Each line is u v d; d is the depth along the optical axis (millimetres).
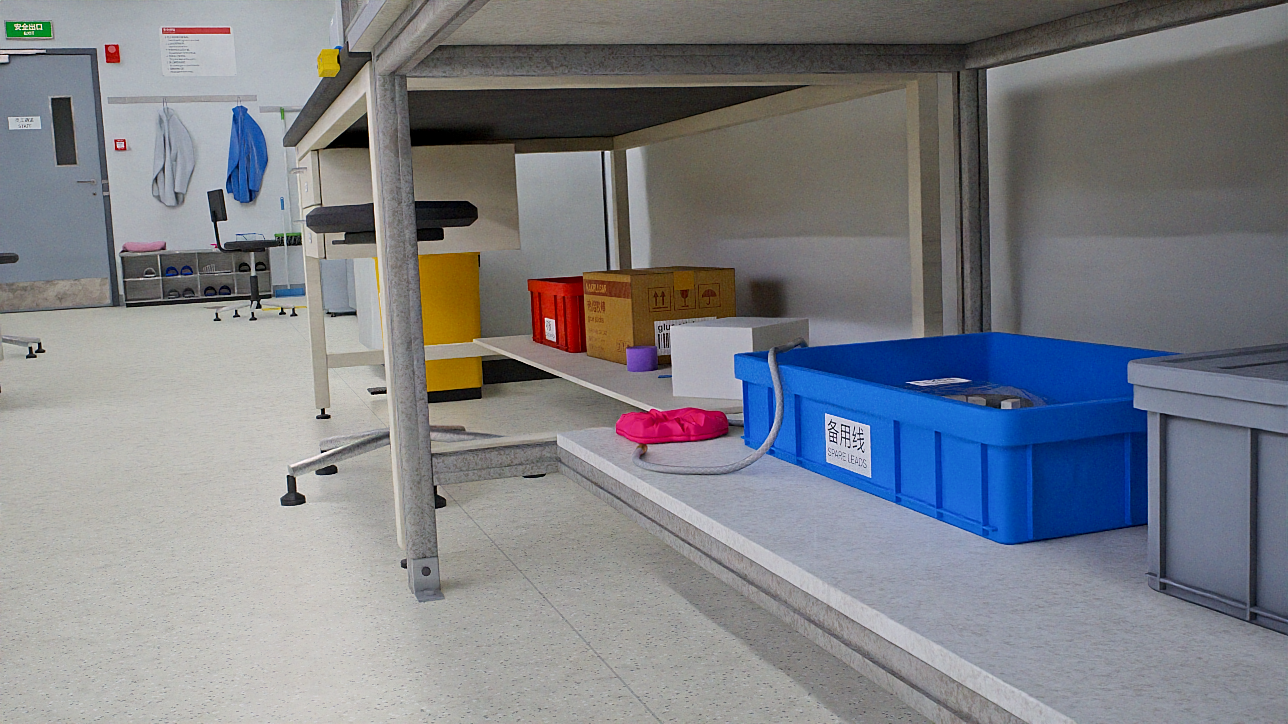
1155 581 950
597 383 2482
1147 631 867
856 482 1351
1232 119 1607
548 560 1919
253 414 3678
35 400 4277
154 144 10693
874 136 2476
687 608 1650
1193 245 1689
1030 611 922
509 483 2511
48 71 10385
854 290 2605
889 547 1116
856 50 1917
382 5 1402
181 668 1509
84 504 2502
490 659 1491
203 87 10776
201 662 1528
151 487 2645
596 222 4169
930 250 2141
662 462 1557
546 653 1502
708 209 3335
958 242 2037
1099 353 1534
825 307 2736
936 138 2126
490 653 1512
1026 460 1098
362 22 1578
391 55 1550
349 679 1446
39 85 10373
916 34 1844
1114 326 1853
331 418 3522
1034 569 1027
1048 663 816
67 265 10561
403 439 1751
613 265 4172
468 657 1501
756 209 3041
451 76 1752
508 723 1295
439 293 3700
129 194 10665
